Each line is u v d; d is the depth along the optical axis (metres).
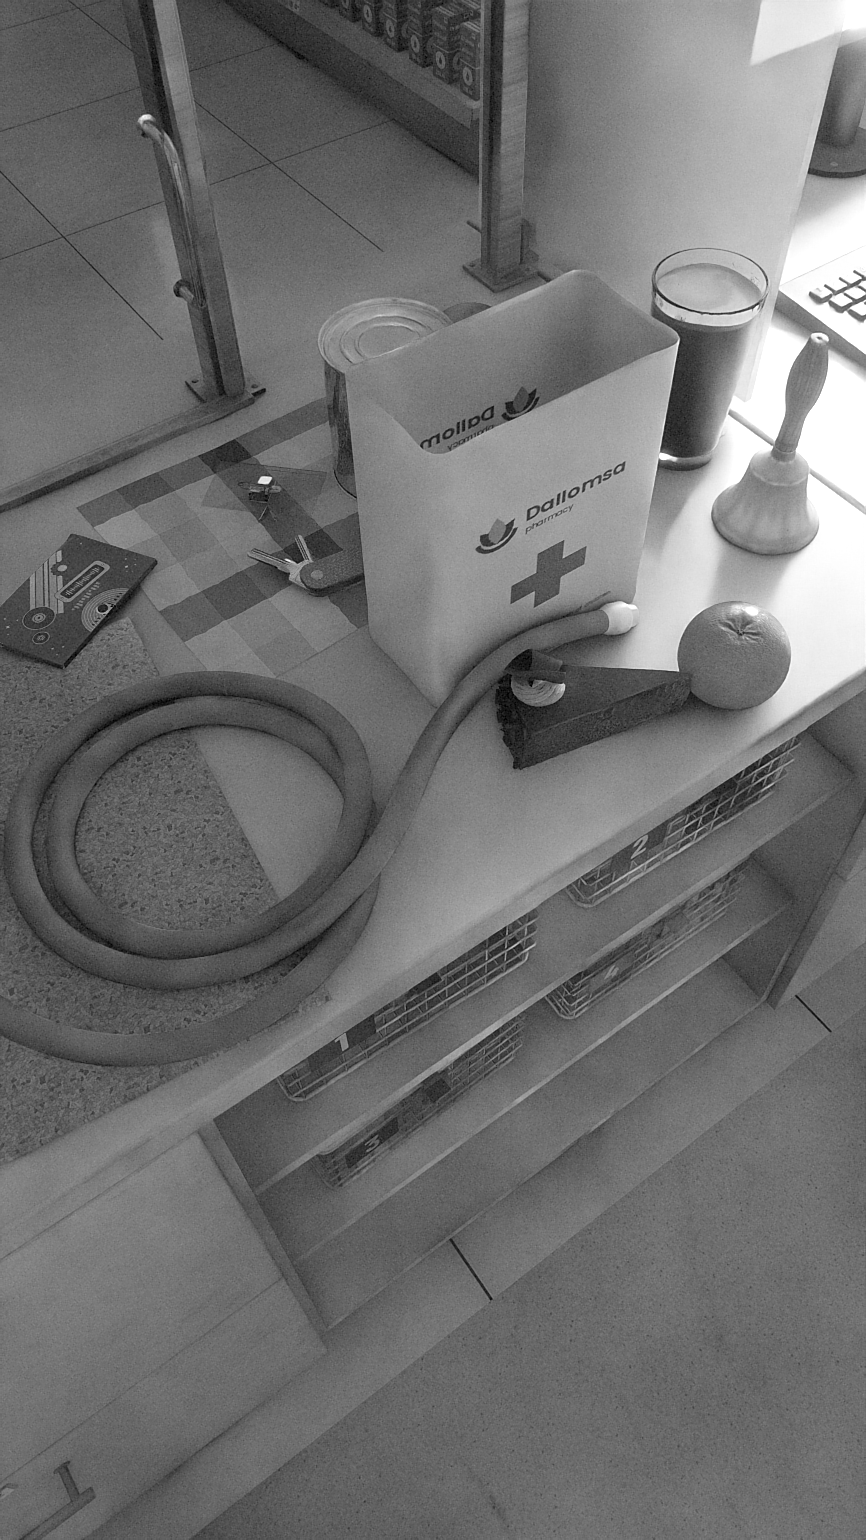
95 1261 0.697
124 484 0.926
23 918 0.693
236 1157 0.911
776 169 0.804
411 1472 1.315
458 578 0.689
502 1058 1.186
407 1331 1.400
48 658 0.806
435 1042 0.965
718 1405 1.350
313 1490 1.306
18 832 0.709
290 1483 1.310
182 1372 0.986
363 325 0.851
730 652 0.743
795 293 1.034
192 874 0.709
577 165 0.971
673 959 1.280
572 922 1.028
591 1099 1.444
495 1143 1.414
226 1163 0.769
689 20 0.804
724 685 0.749
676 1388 1.361
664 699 0.768
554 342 0.738
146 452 0.949
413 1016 0.978
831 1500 1.294
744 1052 1.599
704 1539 1.274
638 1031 1.496
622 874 1.056
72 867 0.696
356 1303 1.311
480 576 0.704
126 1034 0.649
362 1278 1.326
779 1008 1.636
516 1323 1.404
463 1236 1.463
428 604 0.705
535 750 0.746
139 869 0.712
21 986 0.667
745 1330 1.396
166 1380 0.973
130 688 0.774
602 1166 1.512
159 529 0.894
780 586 0.851
